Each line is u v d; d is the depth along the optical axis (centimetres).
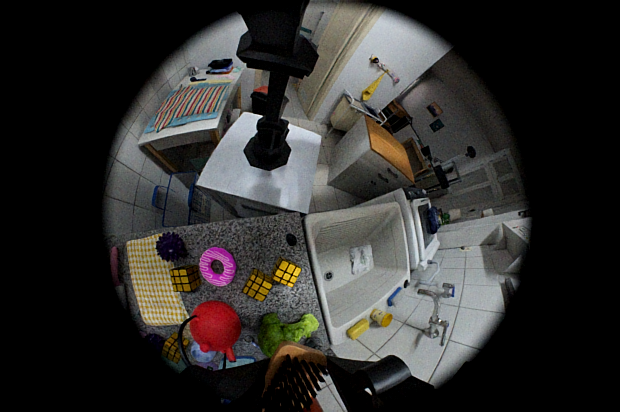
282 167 48.5
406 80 86.6
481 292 18.2
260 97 91.7
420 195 71.6
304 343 26.5
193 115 37.2
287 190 47.2
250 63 7.8
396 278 56.6
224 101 47.8
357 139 106.4
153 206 39.0
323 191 148.1
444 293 32.5
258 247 30.2
